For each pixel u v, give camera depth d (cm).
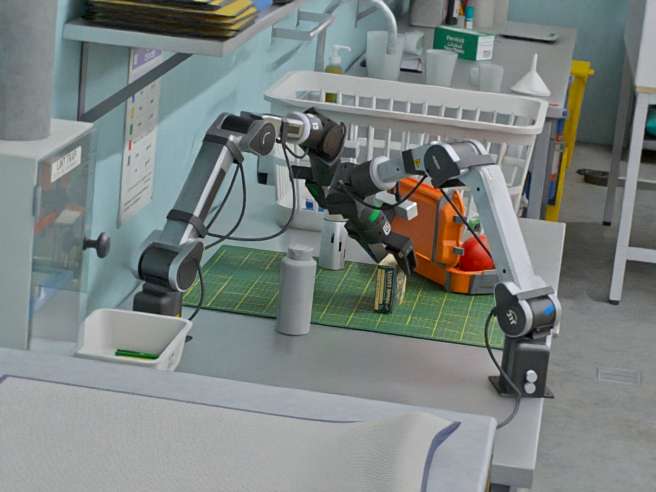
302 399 200.9
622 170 942.6
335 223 354.8
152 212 343.9
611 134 1008.2
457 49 641.4
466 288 348.8
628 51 744.8
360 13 604.0
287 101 376.8
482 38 637.2
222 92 395.9
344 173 318.9
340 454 182.7
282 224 389.1
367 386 292.2
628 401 579.4
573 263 744.2
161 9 268.2
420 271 359.7
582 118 1008.5
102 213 306.9
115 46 301.0
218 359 298.0
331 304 334.2
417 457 174.0
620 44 996.4
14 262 215.9
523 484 264.6
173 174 357.8
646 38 662.8
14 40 217.3
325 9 491.5
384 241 327.6
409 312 334.1
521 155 488.3
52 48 221.4
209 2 269.3
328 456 182.9
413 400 287.7
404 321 328.2
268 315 323.6
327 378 294.1
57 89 271.0
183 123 360.8
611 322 665.4
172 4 269.4
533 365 293.4
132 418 189.4
